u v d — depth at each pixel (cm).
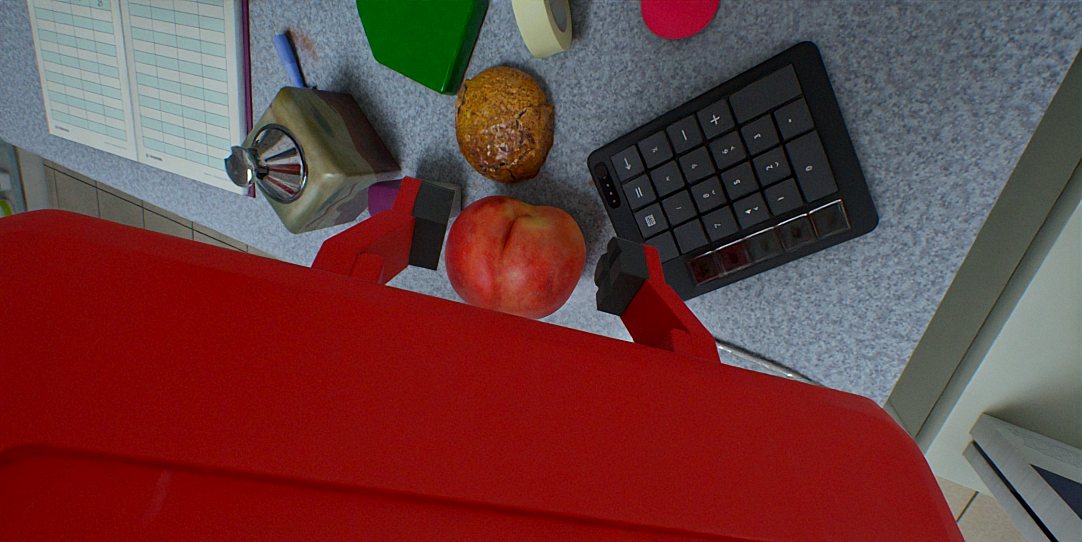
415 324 8.8
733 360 33.0
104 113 48.5
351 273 10.0
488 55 33.7
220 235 184.3
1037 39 23.6
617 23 30.2
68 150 54.0
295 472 6.6
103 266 7.5
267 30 40.0
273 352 7.6
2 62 54.3
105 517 5.8
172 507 6.1
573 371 9.3
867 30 25.8
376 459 7.1
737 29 28.0
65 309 7.0
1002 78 24.4
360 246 10.6
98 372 6.6
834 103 26.4
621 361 9.9
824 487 9.6
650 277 13.6
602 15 30.4
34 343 6.5
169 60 43.4
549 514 7.5
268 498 6.5
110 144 49.4
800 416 10.6
